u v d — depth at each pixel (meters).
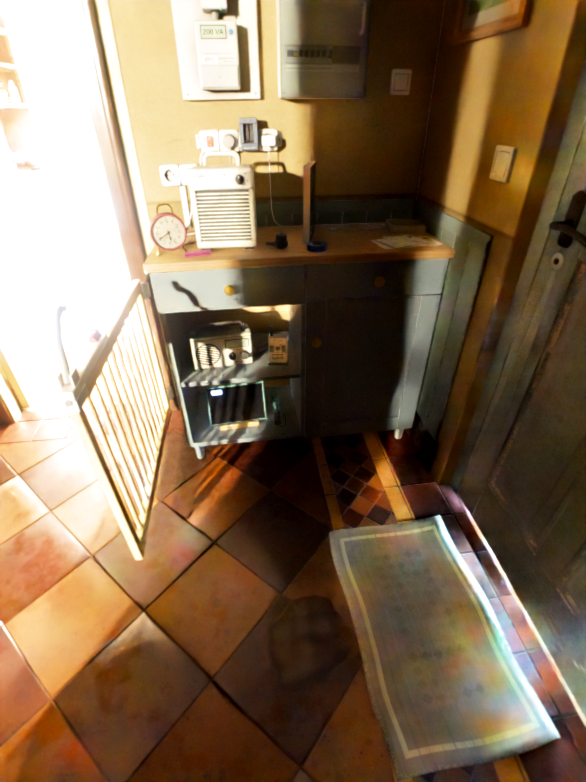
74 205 3.600
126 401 1.271
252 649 1.083
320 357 1.428
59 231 3.261
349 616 1.155
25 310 2.068
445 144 1.273
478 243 1.124
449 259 1.306
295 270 1.225
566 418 0.940
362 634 1.108
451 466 1.503
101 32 1.115
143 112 1.251
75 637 1.103
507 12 0.902
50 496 1.522
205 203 1.168
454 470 1.520
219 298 1.246
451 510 1.466
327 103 1.305
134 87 1.208
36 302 2.242
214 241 1.228
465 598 1.185
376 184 1.480
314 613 1.162
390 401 1.608
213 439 1.634
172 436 1.805
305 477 1.601
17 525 1.412
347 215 1.524
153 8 1.101
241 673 1.034
